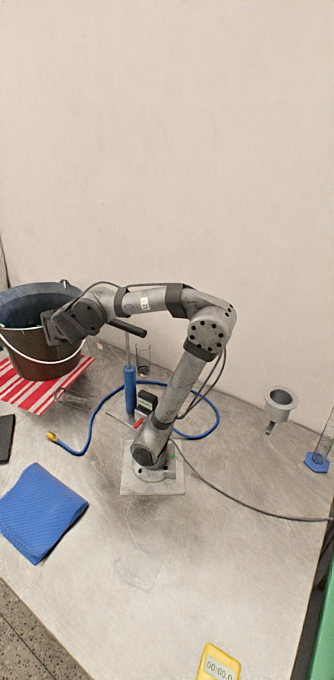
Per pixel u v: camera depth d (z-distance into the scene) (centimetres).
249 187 72.5
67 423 92.5
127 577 61.4
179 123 74.6
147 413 89.5
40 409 96.7
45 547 64.3
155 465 75.7
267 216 73.2
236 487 76.9
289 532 68.6
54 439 86.3
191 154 76.3
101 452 84.5
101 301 57.3
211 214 80.5
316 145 62.1
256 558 64.4
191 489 76.3
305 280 75.1
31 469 77.0
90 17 74.9
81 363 115.3
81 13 75.6
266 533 68.3
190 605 58.0
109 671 51.0
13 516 69.9
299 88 59.7
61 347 101.0
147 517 70.8
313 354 82.5
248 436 89.5
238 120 67.6
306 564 63.7
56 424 92.1
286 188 68.4
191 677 50.6
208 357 52.2
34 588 59.8
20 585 60.2
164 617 56.6
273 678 50.7
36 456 83.2
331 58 55.5
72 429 90.7
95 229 104.9
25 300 115.3
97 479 78.1
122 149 85.9
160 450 71.3
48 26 81.7
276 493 75.8
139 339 118.0
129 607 57.6
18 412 95.6
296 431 91.2
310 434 90.3
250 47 60.9
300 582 61.2
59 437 88.3
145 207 90.4
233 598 58.9
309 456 83.3
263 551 65.5
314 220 68.3
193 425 92.5
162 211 87.9
